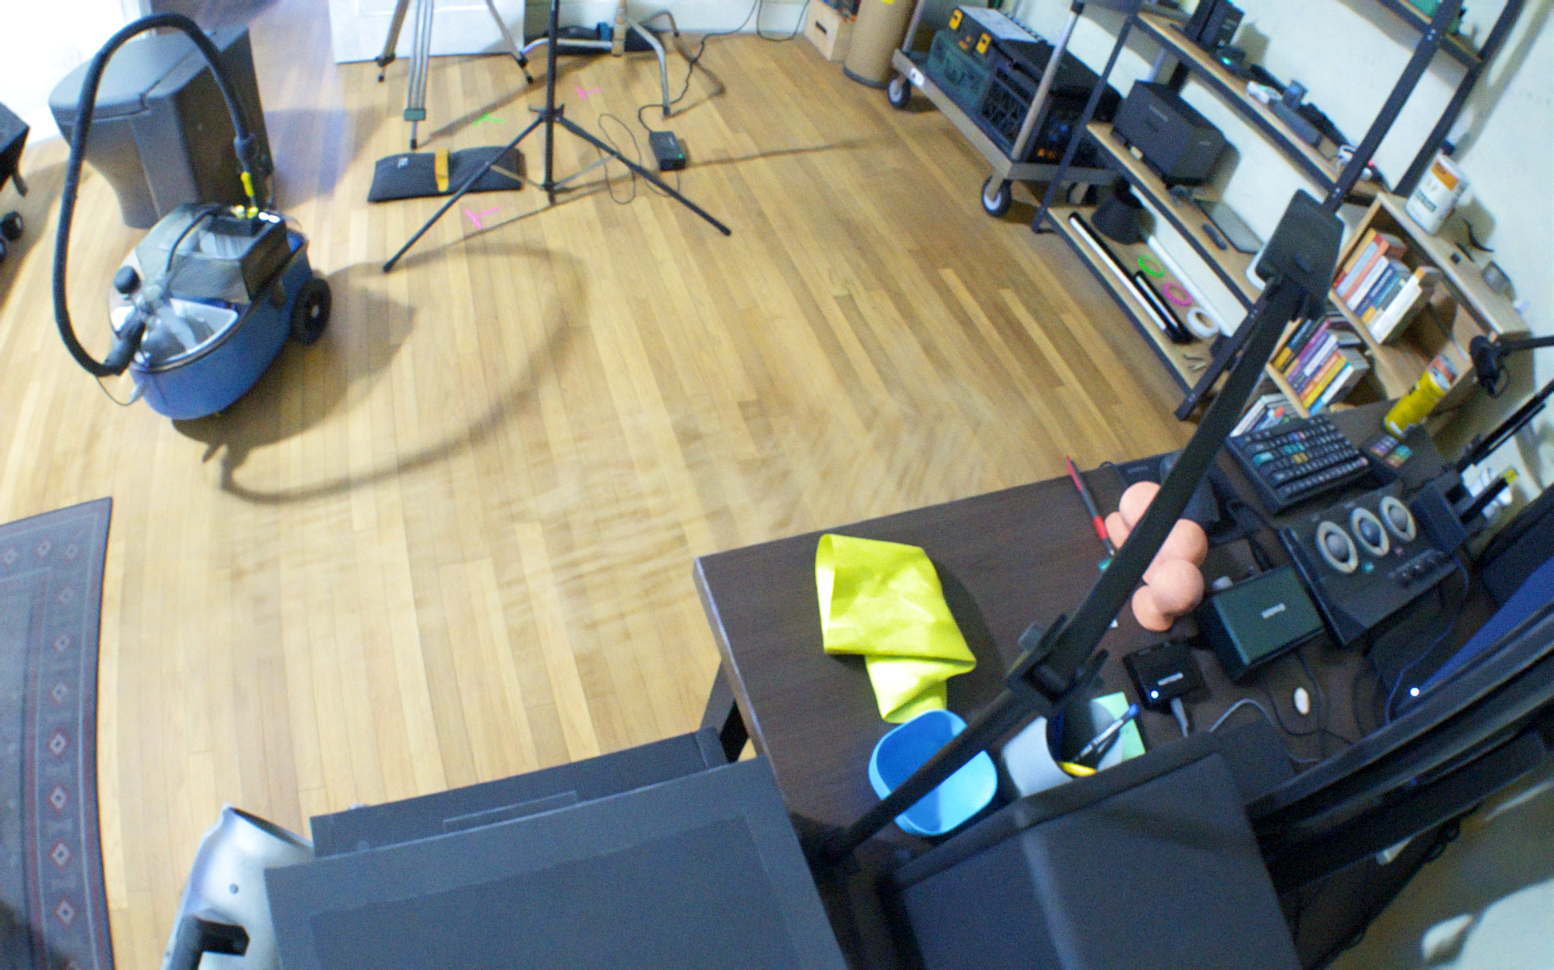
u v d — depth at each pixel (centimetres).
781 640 74.9
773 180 250.9
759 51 313.4
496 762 133.3
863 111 294.4
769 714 70.5
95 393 157.3
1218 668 81.9
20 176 178.1
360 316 186.6
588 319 198.8
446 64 270.3
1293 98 161.6
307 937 42.2
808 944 49.0
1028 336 228.4
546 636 149.0
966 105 271.2
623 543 163.8
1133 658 78.8
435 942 44.3
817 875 62.1
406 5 227.7
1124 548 33.4
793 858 52.4
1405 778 39.5
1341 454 105.7
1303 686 82.6
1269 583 84.5
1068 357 226.8
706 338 201.9
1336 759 42.3
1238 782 72.1
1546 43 102.6
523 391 181.7
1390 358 155.2
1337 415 117.3
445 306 193.3
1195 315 232.5
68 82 152.0
